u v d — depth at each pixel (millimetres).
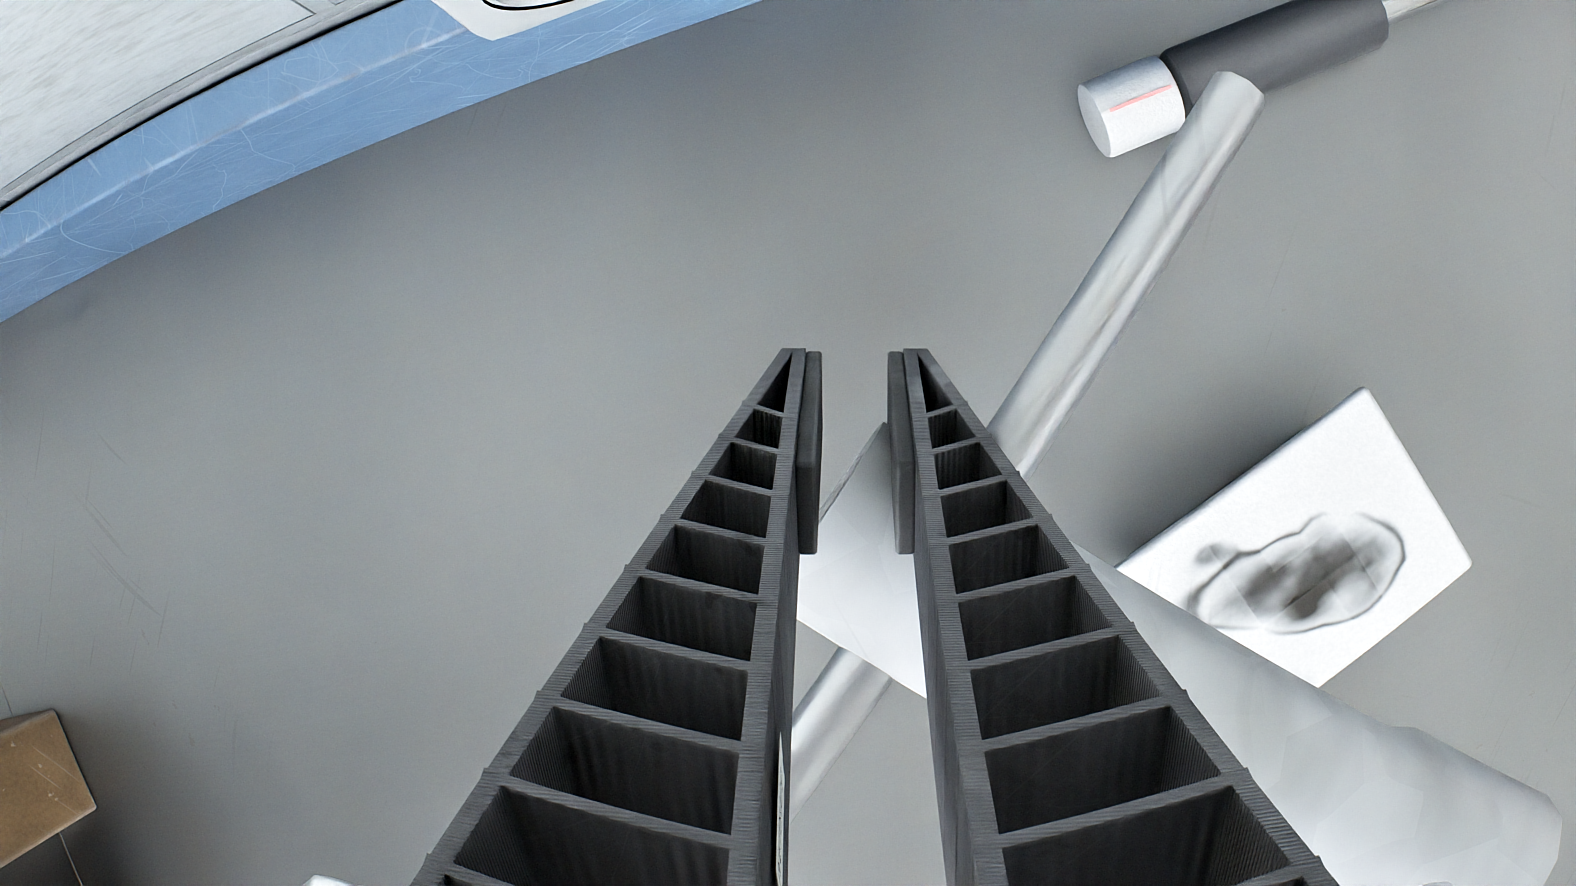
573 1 315
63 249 391
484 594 450
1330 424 443
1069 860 65
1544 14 522
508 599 451
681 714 83
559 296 467
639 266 472
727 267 475
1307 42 475
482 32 309
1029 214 489
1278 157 501
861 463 139
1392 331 498
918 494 118
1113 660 88
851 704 141
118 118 358
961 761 71
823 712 141
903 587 135
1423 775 139
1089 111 478
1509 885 134
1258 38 474
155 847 407
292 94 377
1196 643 142
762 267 476
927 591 104
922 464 118
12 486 422
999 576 105
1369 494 442
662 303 471
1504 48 518
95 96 329
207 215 454
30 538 420
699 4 460
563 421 462
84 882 397
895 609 135
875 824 455
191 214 440
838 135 485
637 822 62
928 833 456
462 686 444
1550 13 522
